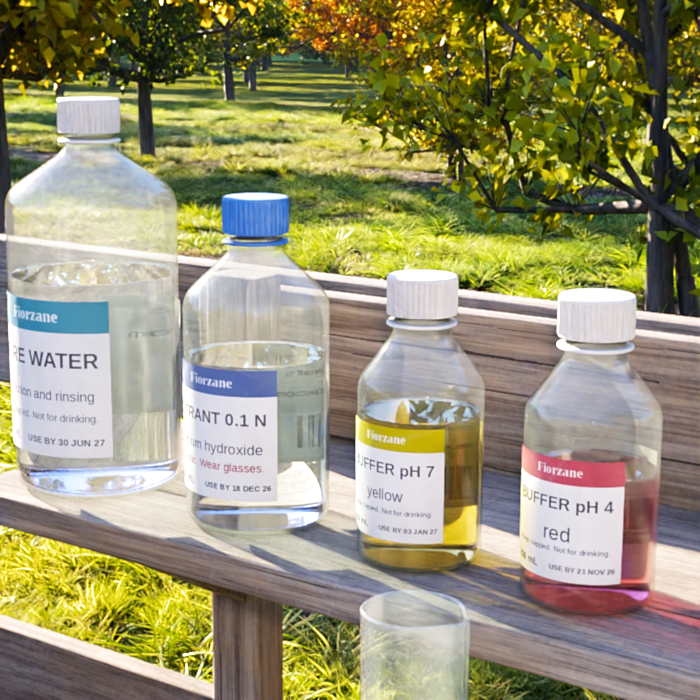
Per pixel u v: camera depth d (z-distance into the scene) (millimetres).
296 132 20123
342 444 935
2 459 4976
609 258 9151
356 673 3251
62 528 804
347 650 3437
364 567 721
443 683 3207
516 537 764
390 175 14295
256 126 22753
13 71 9933
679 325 1010
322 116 24133
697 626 650
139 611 3642
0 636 1482
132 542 774
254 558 732
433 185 13827
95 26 9719
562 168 15208
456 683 3204
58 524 805
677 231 7226
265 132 19925
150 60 15719
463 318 875
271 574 722
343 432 940
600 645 630
